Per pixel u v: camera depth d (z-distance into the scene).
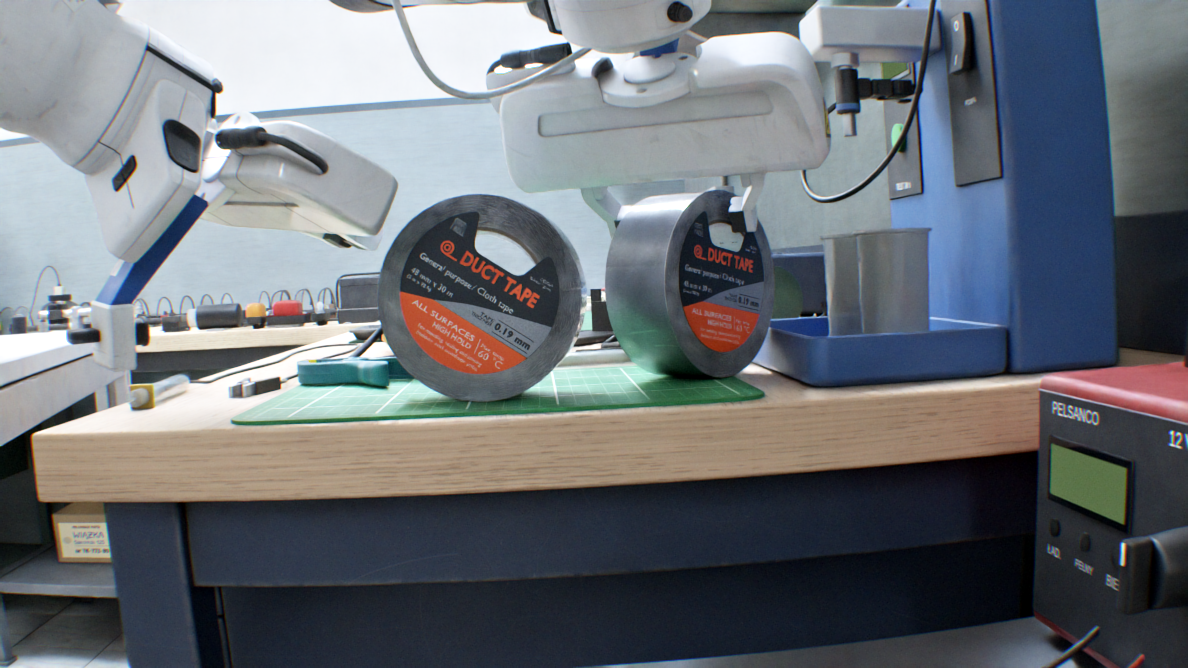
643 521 0.586
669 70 0.596
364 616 0.723
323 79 3.086
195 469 0.534
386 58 3.093
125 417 0.595
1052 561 0.456
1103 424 0.409
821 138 0.584
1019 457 0.597
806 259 1.294
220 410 0.618
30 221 3.052
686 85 0.584
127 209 0.487
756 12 1.602
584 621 0.732
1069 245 0.595
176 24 3.049
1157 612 0.360
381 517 0.578
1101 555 0.409
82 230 3.064
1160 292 0.659
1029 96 0.589
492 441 0.541
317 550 0.577
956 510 0.597
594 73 0.607
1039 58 0.588
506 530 0.582
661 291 0.614
